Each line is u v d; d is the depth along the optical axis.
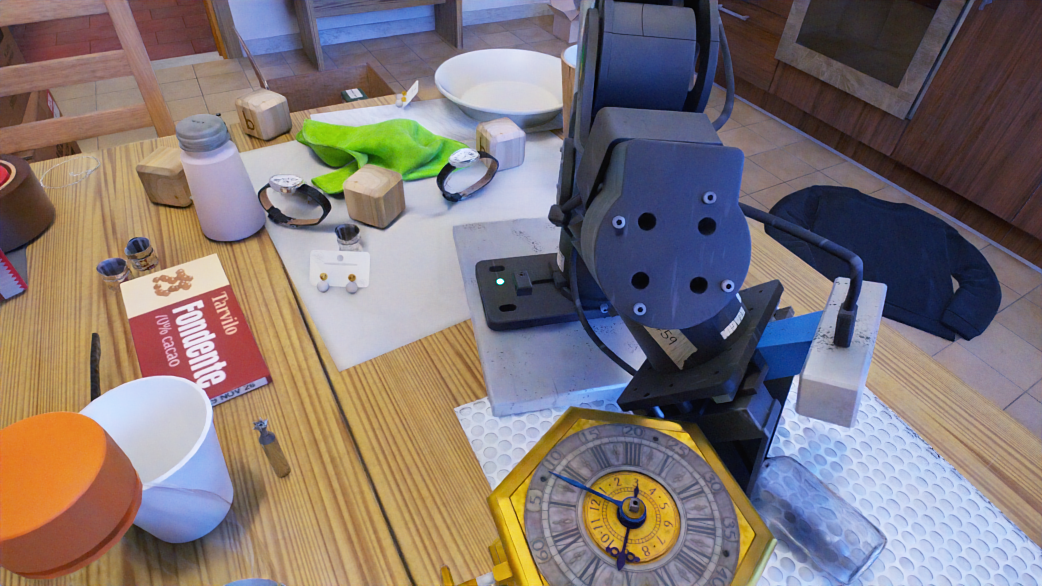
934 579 0.329
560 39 3.070
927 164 1.945
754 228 0.588
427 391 0.412
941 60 1.821
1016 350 1.532
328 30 2.793
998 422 0.422
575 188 0.358
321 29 2.783
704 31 0.276
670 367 0.305
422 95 0.769
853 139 2.218
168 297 0.451
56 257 0.492
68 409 0.382
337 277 0.483
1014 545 0.347
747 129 2.410
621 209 0.210
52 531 0.120
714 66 0.266
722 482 0.256
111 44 2.719
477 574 0.321
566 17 2.944
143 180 0.534
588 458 0.264
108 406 0.300
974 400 0.436
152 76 1.039
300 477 0.357
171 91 2.375
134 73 1.022
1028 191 1.708
